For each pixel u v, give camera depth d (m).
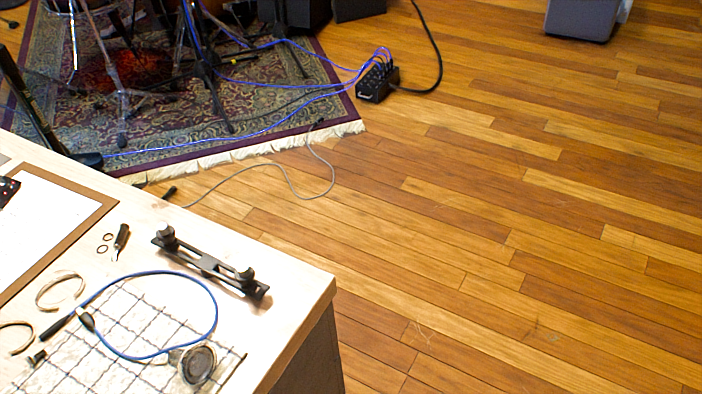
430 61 2.681
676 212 1.896
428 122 2.337
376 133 2.305
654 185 1.993
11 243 0.804
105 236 0.808
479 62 2.648
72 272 0.763
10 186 0.877
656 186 1.989
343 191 2.067
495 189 2.027
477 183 2.055
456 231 1.892
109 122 2.457
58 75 2.771
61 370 0.652
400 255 1.832
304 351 0.721
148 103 2.547
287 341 0.666
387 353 1.579
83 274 0.759
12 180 0.884
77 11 2.402
